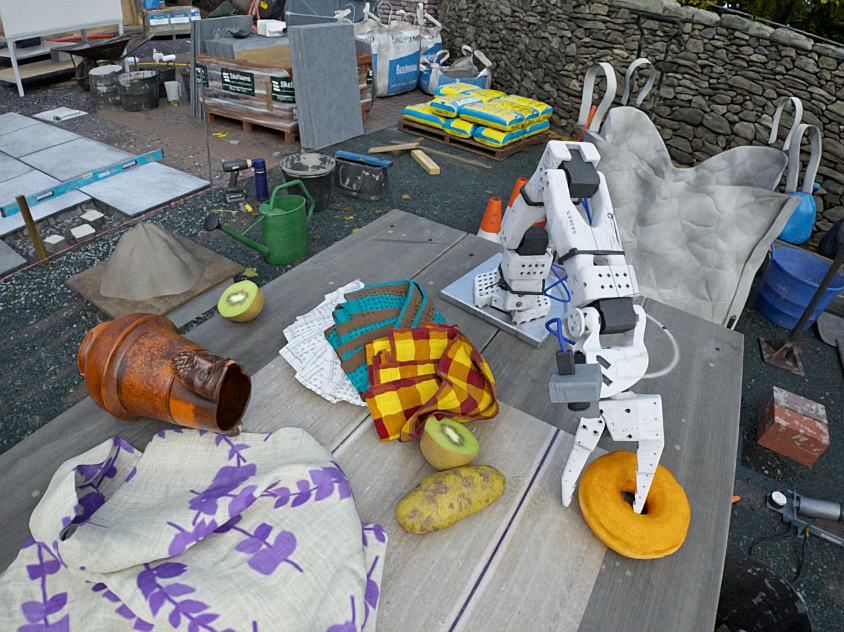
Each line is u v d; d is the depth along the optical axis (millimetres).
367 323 517
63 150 3401
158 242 1840
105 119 4295
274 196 2180
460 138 3927
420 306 537
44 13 4720
